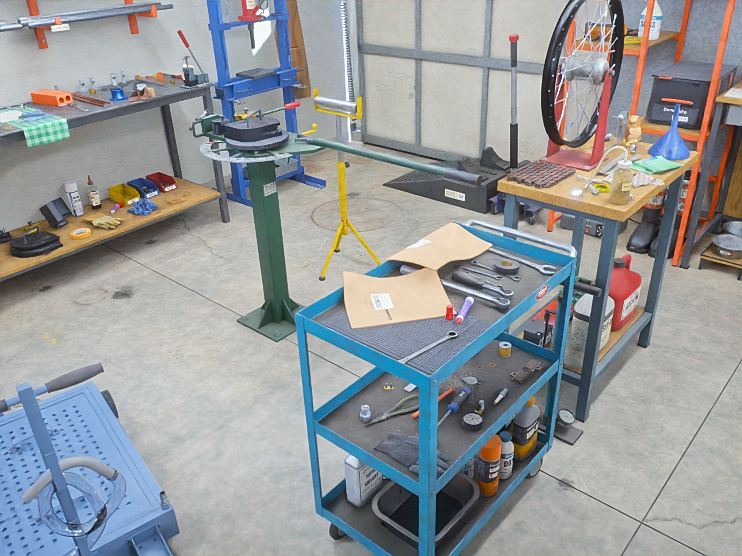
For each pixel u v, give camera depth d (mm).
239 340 3095
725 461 2319
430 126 5177
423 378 1433
